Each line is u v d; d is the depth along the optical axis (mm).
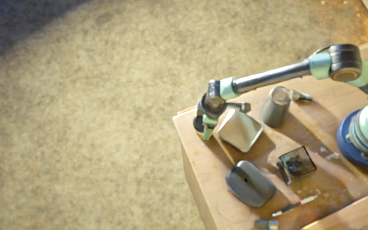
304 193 1332
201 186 1346
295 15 2544
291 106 1430
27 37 2534
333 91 1445
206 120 1180
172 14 2565
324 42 2479
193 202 2186
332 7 2557
